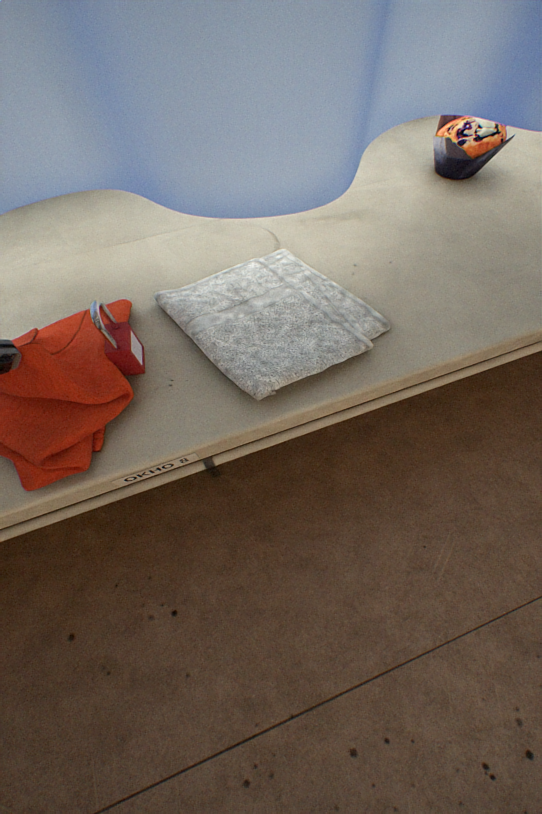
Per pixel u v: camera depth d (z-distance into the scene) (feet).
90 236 1.476
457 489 3.439
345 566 3.126
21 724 2.641
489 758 2.521
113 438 1.035
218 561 3.158
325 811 2.404
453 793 2.438
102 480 0.984
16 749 2.574
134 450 1.017
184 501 3.416
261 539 3.242
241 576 3.098
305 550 3.193
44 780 2.494
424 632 2.885
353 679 2.745
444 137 1.464
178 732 2.608
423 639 2.863
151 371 1.147
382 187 1.615
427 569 3.107
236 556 3.176
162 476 3.208
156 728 2.620
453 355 1.163
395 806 2.412
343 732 2.597
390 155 1.744
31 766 2.530
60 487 0.968
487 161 1.554
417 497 3.407
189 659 2.818
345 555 3.169
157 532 3.282
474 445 3.654
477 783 2.460
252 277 1.273
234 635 2.891
